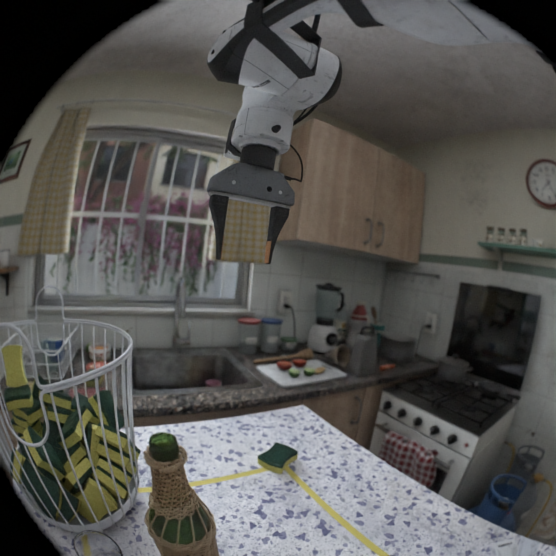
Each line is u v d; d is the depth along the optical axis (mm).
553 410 1030
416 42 718
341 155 1313
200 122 1172
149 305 1289
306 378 1176
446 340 1632
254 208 1412
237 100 1239
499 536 378
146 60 800
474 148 1386
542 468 1010
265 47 219
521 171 1155
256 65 239
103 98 820
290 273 1635
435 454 1021
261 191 381
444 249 1645
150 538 337
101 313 1085
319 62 260
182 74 1022
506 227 1289
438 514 492
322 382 1181
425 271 1764
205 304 1456
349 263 1857
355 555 390
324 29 738
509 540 354
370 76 1071
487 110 1063
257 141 350
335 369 1330
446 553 370
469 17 88
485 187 1369
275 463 624
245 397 951
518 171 1171
